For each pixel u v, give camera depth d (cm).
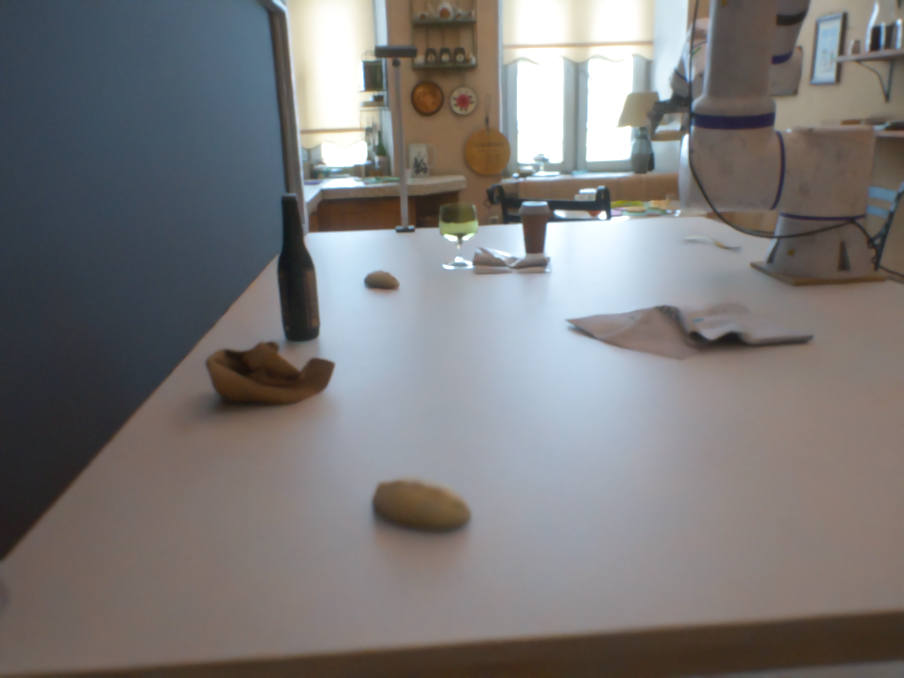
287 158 218.3
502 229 223.9
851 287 140.2
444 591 55.0
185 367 107.5
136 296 93.7
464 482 71.2
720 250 180.1
